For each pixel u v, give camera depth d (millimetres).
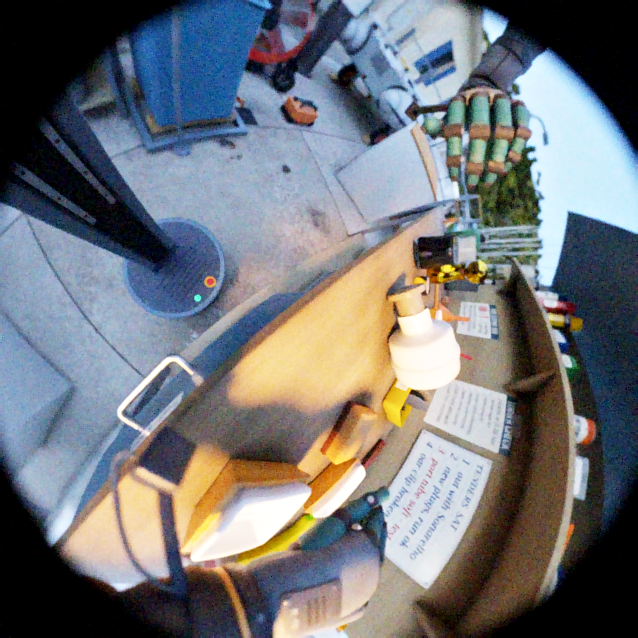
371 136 1156
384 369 261
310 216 1007
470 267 275
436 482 239
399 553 130
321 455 182
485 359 425
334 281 152
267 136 622
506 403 278
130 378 426
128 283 306
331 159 1005
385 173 874
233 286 766
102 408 299
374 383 243
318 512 130
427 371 168
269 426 119
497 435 237
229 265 729
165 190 400
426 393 287
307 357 137
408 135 537
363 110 1121
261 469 97
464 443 280
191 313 493
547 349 209
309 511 135
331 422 181
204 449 79
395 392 287
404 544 145
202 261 486
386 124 957
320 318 140
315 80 596
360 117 1114
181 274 440
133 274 314
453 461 258
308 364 139
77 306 224
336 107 861
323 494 151
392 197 1049
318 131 841
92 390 272
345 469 182
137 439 79
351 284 162
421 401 277
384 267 206
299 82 534
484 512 120
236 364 99
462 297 741
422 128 61
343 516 71
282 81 412
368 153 773
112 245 140
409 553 123
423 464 294
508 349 386
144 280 347
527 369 291
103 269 296
